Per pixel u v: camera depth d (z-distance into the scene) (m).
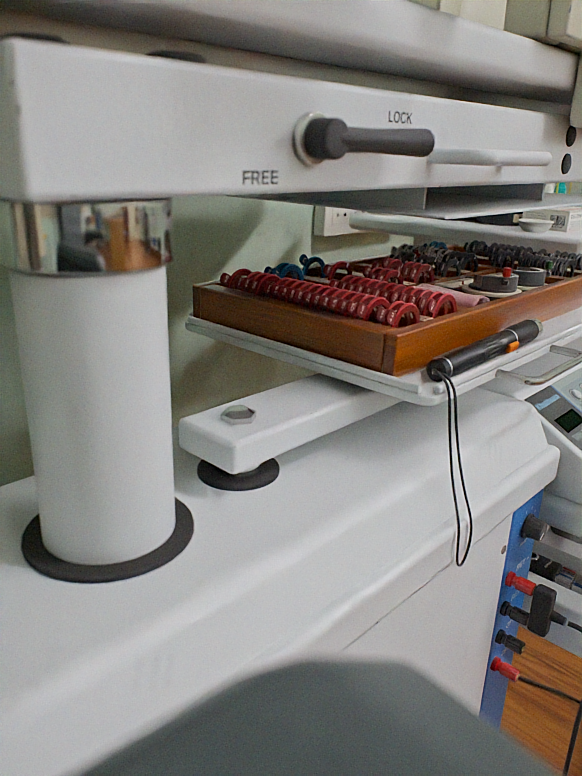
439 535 0.442
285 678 0.116
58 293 0.284
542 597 0.555
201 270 0.949
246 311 0.549
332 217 1.092
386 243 1.267
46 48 0.231
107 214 0.273
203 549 0.355
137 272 0.296
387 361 0.460
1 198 0.275
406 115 0.391
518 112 0.490
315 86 0.330
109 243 0.277
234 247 0.984
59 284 0.283
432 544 0.434
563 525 0.596
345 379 0.479
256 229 1.007
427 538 0.436
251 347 0.542
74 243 0.273
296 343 0.517
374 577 0.395
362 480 0.434
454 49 0.390
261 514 0.390
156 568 0.336
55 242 0.272
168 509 0.353
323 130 0.318
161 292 0.315
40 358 0.298
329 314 0.500
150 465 0.330
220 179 0.301
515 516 0.553
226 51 0.348
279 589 0.349
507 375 0.489
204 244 0.941
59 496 0.322
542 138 0.530
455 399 0.443
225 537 0.366
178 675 0.300
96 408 0.304
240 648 0.325
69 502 0.321
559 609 0.632
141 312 0.302
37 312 0.290
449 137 0.431
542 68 0.476
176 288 0.925
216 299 0.573
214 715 0.108
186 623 0.309
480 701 0.611
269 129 0.315
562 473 0.591
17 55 0.224
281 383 1.146
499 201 0.627
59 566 0.330
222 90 0.289
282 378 1.144
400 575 0.407
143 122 0.265
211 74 0.283
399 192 0.519
